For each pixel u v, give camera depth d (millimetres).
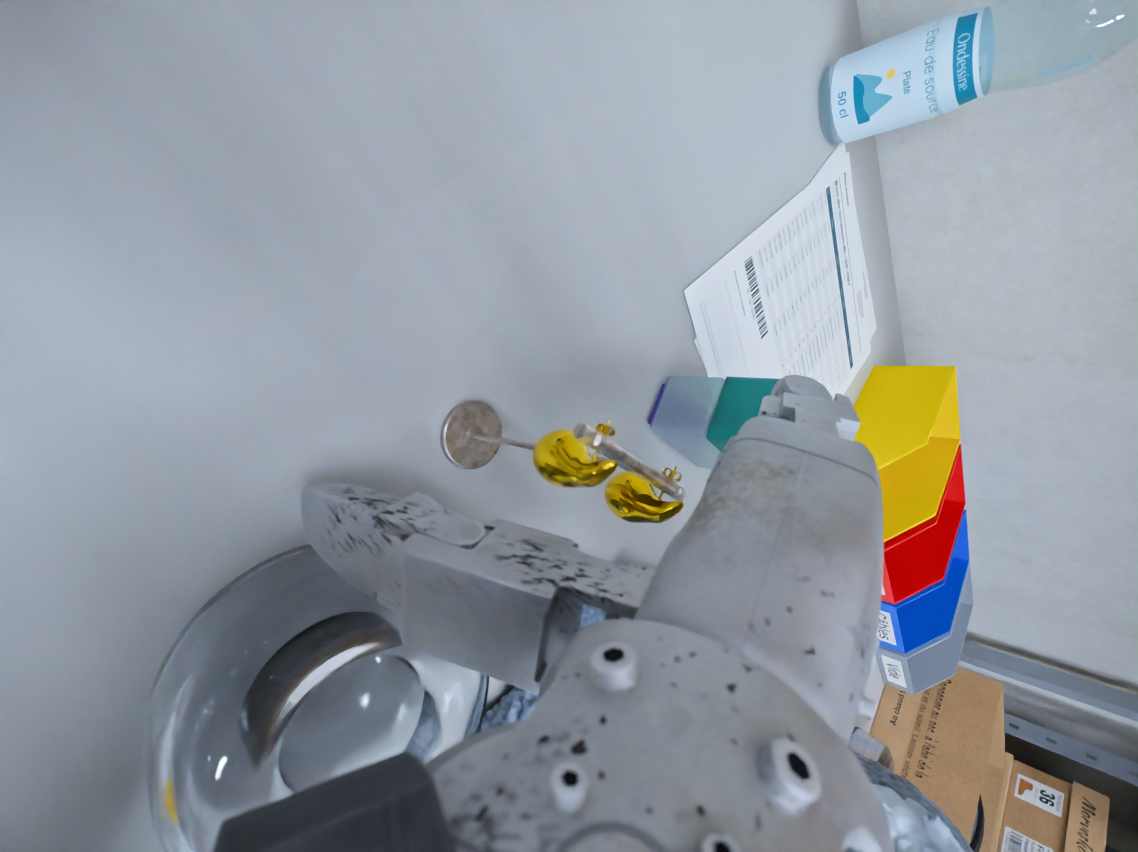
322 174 173
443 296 208
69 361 136
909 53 370
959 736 663
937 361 647
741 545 93
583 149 252
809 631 81
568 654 75
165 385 150
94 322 138
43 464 134
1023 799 902
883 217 556
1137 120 412
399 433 201
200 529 159
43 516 135
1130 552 671
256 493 169
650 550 321
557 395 255
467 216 212
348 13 174
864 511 97
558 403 256
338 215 178
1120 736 927
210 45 150
